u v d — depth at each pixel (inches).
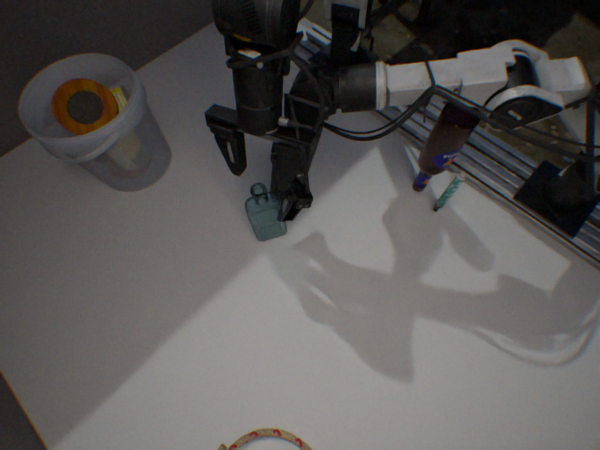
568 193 23.06
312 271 25.20
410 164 28.89
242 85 13.82
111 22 29.51
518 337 23.03
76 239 26.62
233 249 26.03
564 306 23.82
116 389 22.19
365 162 29.06
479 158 27.12
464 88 15.01
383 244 25.97
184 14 33.94
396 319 23.67
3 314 24.33
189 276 25.22
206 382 22.26
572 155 14.68
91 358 23.00
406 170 28.65
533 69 16.08
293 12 12.40
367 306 24.07
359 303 24.17
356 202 27.50
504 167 27.84
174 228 26.85
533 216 25.99
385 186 28.06
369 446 20.63
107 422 21.42
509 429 20.86
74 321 24.03
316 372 22.38
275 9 11.28
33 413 21.71
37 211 27.71
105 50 30.65
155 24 32.45
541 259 25.25
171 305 24.37
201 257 25.82
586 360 22.37
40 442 20.93
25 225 27.21
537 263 25.13
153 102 32.30
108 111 22.12
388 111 29.29
